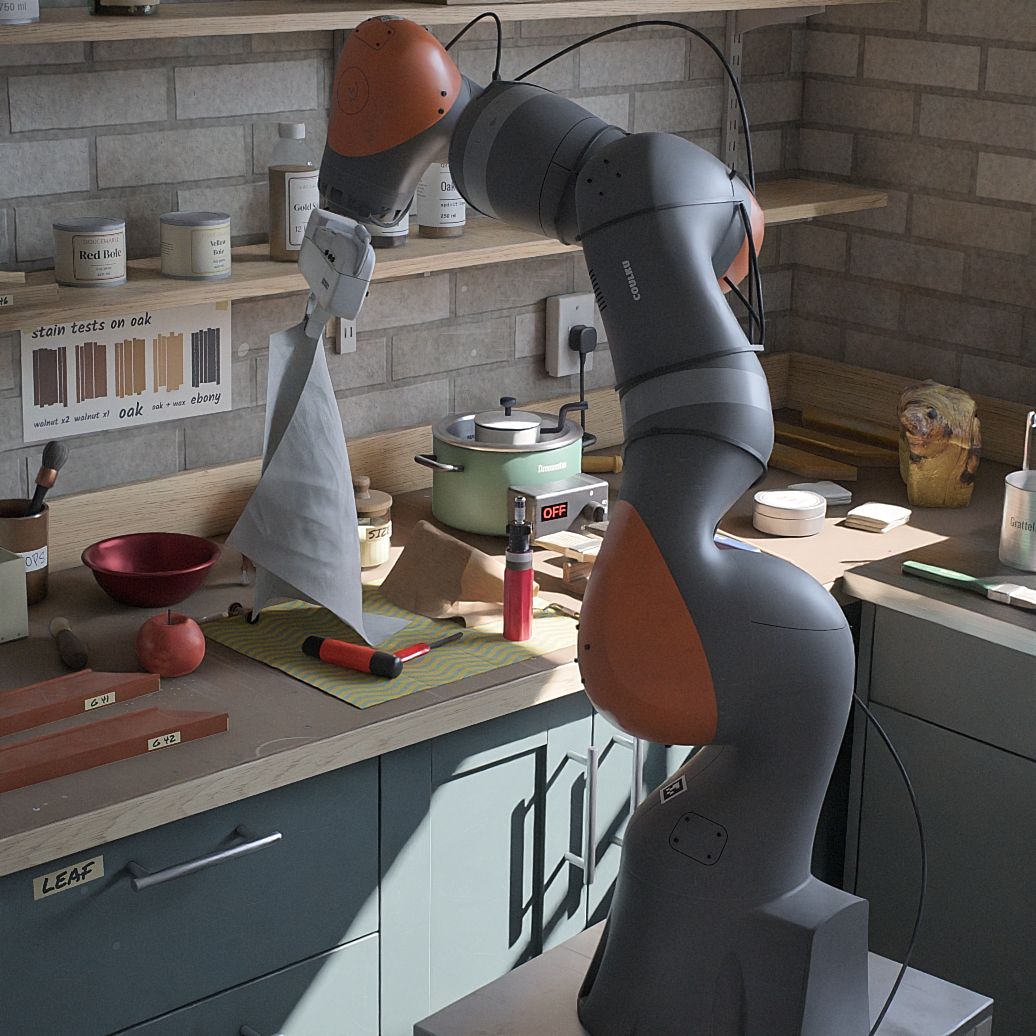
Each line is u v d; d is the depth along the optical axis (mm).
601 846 2580
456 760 2383
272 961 2270
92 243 2464
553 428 2858
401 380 2998
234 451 2835
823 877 2897
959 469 2976
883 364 3390
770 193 3259
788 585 1869
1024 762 2596
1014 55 3110
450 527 2873
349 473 2409
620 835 2598
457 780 2403
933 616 2607
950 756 2679
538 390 3178
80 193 2595
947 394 3047
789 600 1859
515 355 3131
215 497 2805
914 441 2964
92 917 2100
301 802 2246
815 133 3407
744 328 3450
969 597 2609
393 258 2689
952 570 2707
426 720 2282
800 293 3490
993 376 3239
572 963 2110
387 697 2291
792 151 3429
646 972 1933
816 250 3449
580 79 3092
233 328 2789
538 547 2798
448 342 3040
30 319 2355
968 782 2665
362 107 2246
